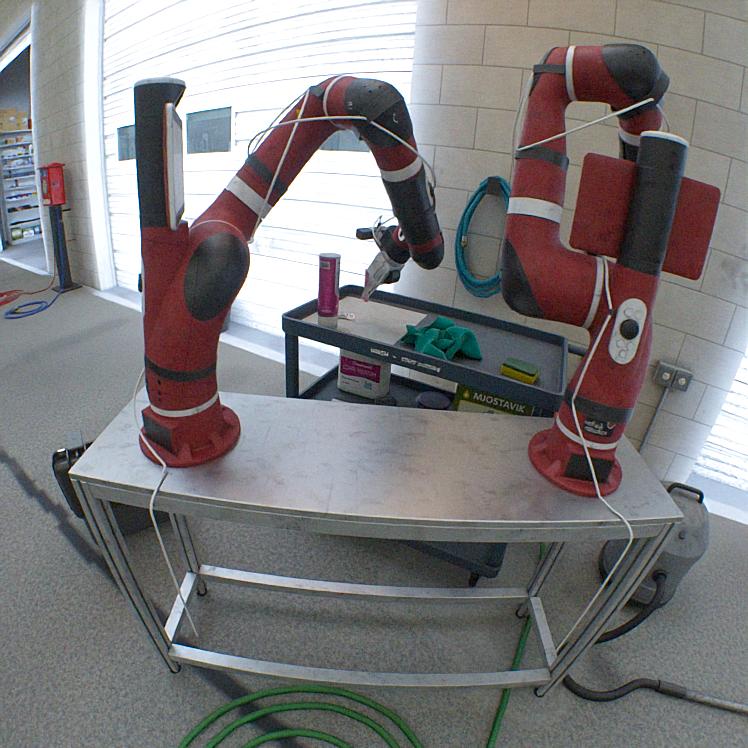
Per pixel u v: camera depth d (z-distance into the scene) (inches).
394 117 25.08
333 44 83.12
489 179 67.44
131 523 55.68
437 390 62.27
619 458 30.87
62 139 140.59
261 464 28.06
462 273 78.58
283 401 35.48
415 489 27.02
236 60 96.94
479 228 76.59
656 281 22.05
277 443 30.30
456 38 63.41
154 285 23.23
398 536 25.60
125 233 150.59
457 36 63.15
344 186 96.54
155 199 21.11
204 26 96.29
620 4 47.00
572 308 26.63
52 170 135.65
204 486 25.55
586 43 53.06
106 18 113.56
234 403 34.57
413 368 42.48
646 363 25.04
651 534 25.57
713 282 57.13
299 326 47.49
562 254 26.61
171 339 23.96
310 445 30.42
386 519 24.79
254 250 118.55
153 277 23.02
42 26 123.56
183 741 32.10
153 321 24.15
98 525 27.09
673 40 45.23
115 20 111.77
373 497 26.13
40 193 167.44
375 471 28.39
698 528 41.64
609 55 20.16
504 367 41.95
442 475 28.42
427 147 75.18
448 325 46.97
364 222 97.64
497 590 47.68
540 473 28.93
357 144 451.16
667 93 49.72
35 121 149.71
